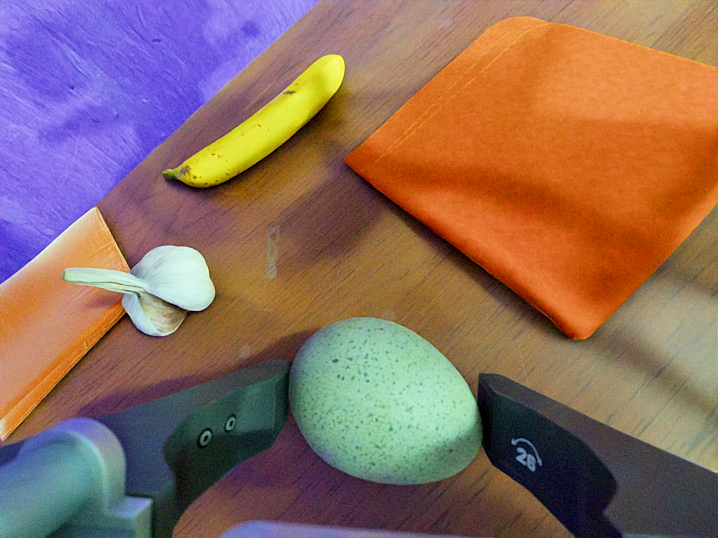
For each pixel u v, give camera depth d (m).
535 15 0.222
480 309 0.157
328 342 0.116
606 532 0.053
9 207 0.275
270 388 0.110
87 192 0.306
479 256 0.155
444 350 0.154
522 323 0.149
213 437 0.090
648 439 0.120
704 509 0.056
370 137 0.219
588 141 0.168
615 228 0.147
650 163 0.154
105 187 0.314
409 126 0.212
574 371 0.135
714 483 0.063
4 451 0.062
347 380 0.103
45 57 0.236
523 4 0.230
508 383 0.117
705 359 0.124
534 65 0.198
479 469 0.132
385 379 0.102
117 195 0.292
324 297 0.185
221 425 0.093
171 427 0.075
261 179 0.241
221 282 0.214
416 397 0.101
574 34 0.198
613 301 0.135
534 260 0.152
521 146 0.179
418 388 0.103
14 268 0.304
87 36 0.244
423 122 0.207
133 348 0.215
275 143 0.231
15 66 0.229
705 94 0.158
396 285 0.175
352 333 0.116
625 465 0.068
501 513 0.124
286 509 0.148
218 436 0.092
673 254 0.141
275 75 0.290
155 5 0.258
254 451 0.106
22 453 0.050
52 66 0.241
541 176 0.169
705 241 0.139
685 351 0.126
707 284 0.133
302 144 0.242
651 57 0.175
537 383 0.138
